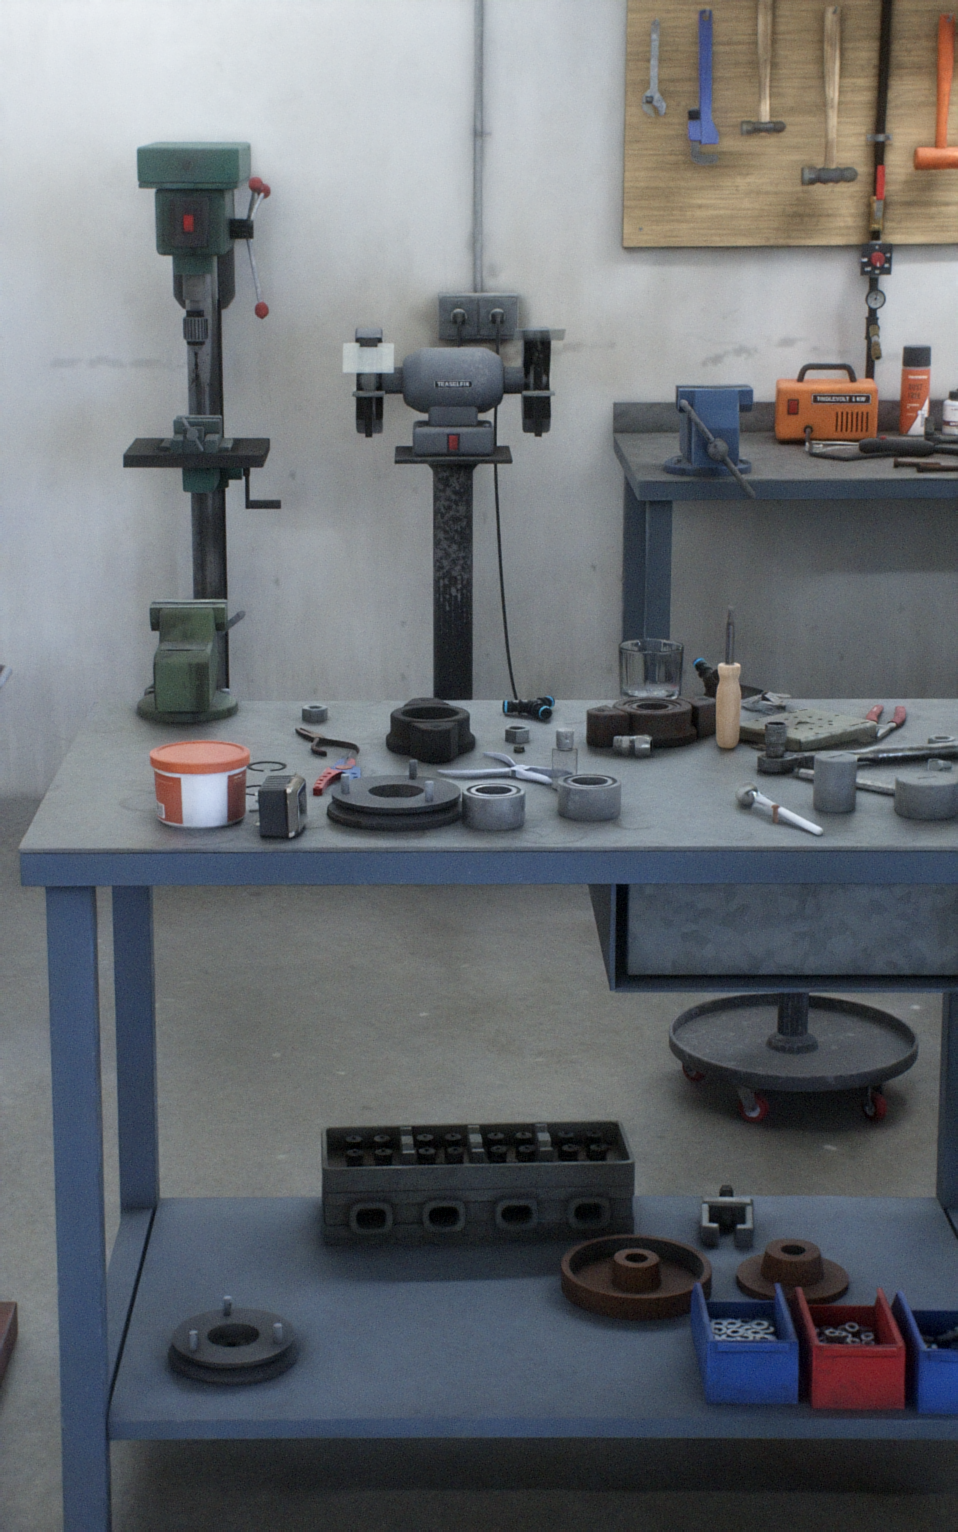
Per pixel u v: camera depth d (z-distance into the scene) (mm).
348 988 5281
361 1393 3269
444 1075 4825
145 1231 3720
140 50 6251
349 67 6260
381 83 6269
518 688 6595
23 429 6447
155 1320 3459
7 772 6639
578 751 3429
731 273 6370
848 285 6377
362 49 6251
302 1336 3414
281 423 6446
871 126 6277
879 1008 5170
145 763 3375
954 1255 3648
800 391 6173
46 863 3015
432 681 6590
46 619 6552
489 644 6570
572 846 3011
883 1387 3230
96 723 3583
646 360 6415
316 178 6316
